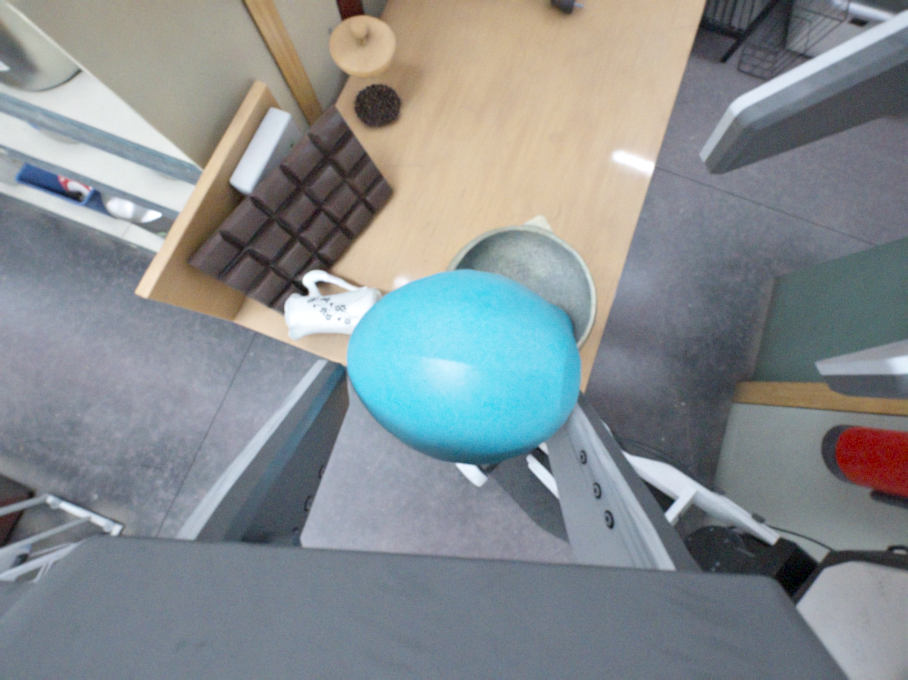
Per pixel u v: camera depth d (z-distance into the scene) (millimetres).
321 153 405
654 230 1445
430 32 563
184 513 1218
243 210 371
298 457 69
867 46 63
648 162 532
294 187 396
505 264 447
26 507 1138
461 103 542
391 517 1232
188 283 379
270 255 410
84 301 1337
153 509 1218
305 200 412
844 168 1516
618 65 561
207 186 358
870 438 753
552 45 565
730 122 75
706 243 1440
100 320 1326
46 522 1203
